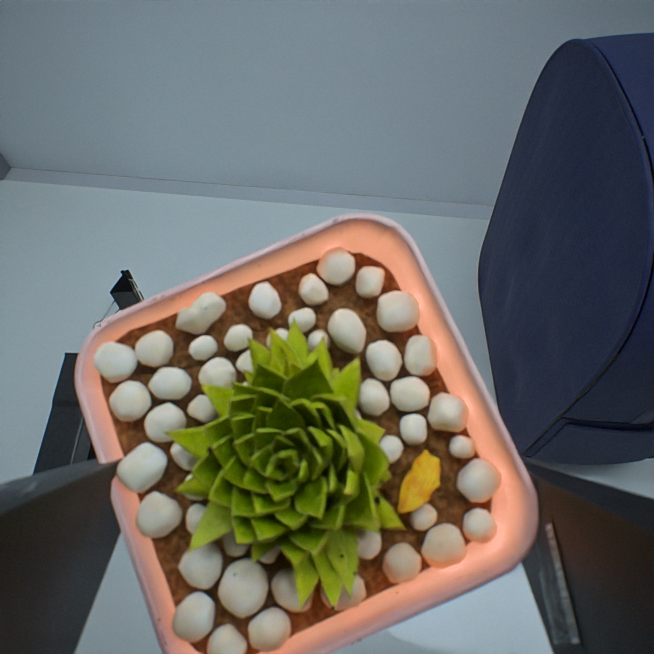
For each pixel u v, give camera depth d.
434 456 0.113
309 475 0.098
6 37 0.571
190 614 0.101
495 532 0.108
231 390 0.109
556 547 0.091
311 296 0.118
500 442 0.105
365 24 0.500
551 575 0.093
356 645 0.401
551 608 0.093
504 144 0.586
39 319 0.586
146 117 0.631
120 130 0.654
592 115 0.314
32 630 0.077
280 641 0.100
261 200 0.683
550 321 0.363
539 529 0.098
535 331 0.390
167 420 0.109
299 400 0.092
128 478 0.106
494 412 0.103
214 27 0.526
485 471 0.108
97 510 0.100
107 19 0.536
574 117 0.333
